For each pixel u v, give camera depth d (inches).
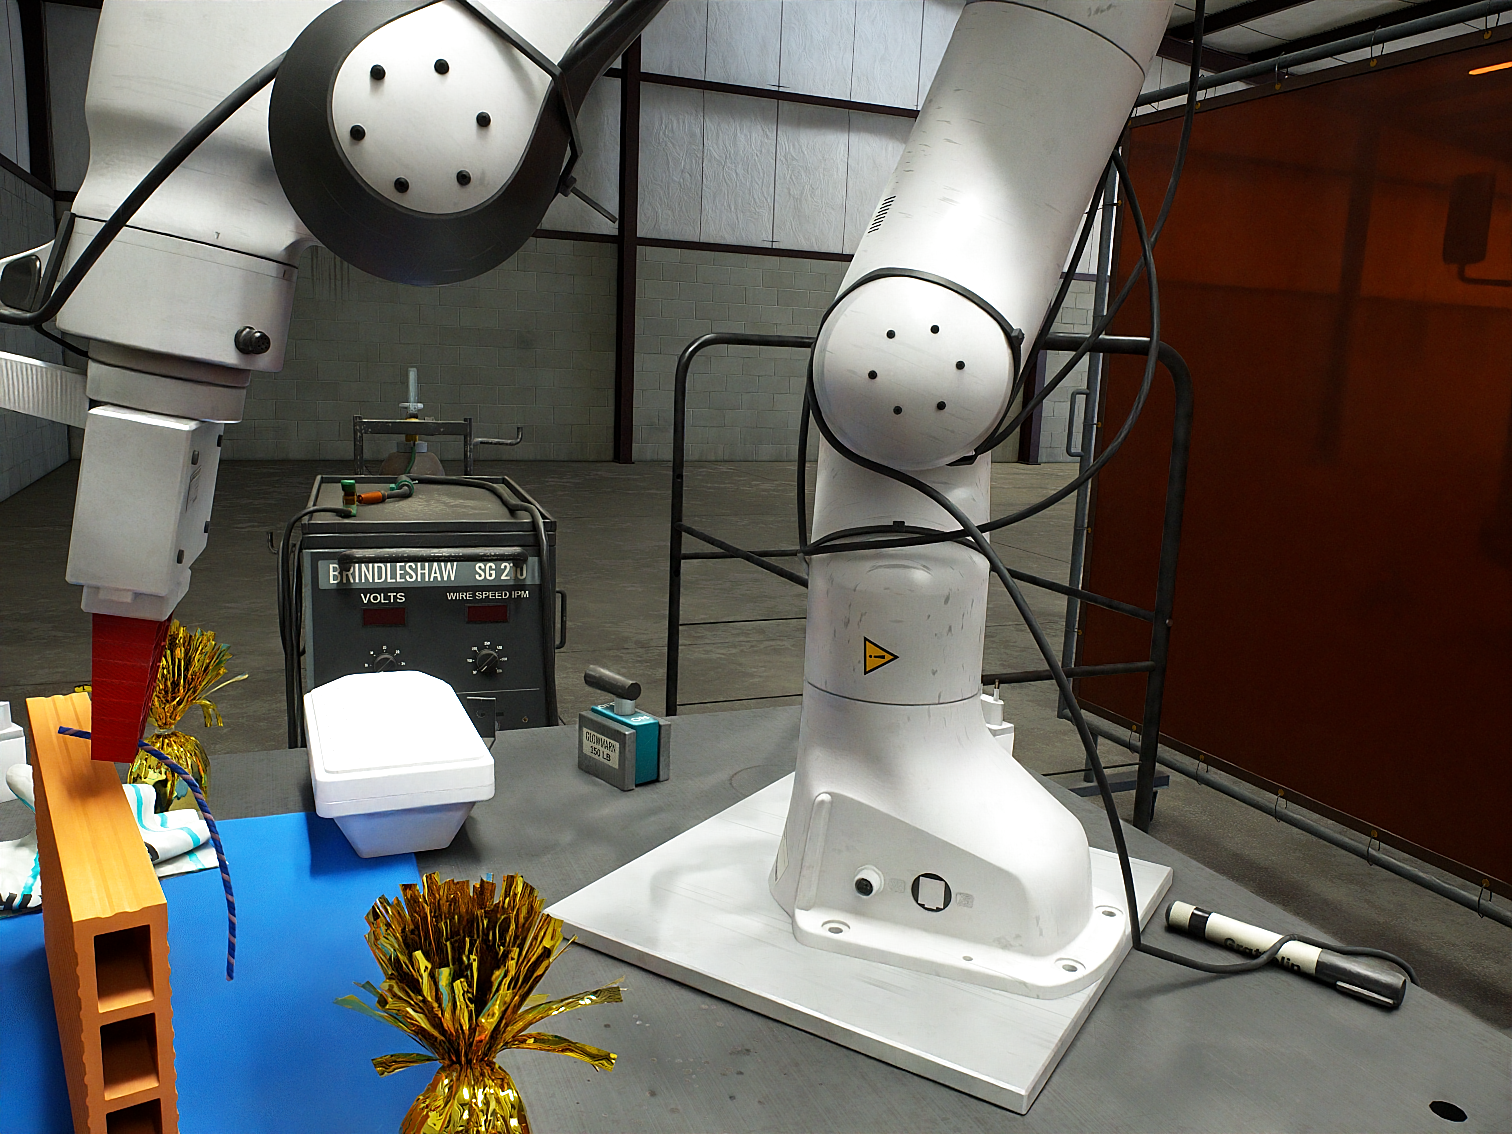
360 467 114.17
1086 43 23.58
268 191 18.57
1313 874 112.84
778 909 28.08
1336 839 91.06
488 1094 16.76
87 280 17.82
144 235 17.61
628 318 495.77
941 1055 22.38
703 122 509.20
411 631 87.06
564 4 16.15
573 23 16.24
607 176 497.87
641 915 27.50
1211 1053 23.72
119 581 18.01
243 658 173.76
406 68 15.19
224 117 16.04
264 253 18.63
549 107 16.22
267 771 37.11
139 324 17.80
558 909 27.62
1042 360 580.84
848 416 23.09
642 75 489.09
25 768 29.98
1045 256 24.40
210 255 17.98
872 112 532.74
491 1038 17.56
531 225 16.75
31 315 17.94
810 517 356.51
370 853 30.75
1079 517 118.55
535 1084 21.84
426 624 87.32
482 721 40.70
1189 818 125.93
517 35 15.67
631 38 16.94
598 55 16.51
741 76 512.45
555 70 15.77
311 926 27.13
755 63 513.82
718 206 518.68
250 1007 23.73
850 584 26.33
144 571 18.09
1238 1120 21.60
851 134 537.02
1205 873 32.33
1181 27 588.58
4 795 33.80
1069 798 37.62
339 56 15.14
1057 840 26.29
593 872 30.86
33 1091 20.81
